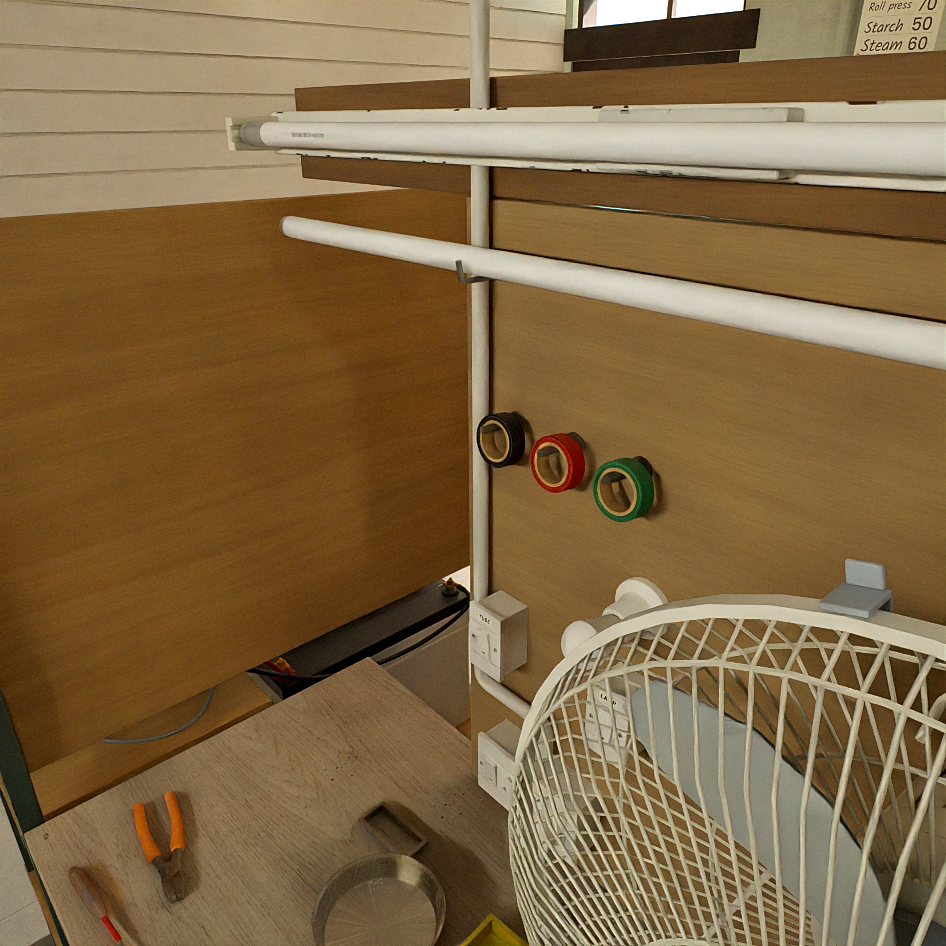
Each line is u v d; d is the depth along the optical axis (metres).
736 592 0.658
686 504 0.671
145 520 1.083
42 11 2.027
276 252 1.089
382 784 1.080
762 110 0.479
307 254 1.122
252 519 1.201
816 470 0.571
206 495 1.135
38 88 2.074
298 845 0.990
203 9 2.283
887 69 0.463
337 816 1.031
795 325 0.498
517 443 0.775
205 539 1.157
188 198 2.424
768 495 0.607
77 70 2.120
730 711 0.701
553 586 0.839
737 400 0.604
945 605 0.529
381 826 1.013
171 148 2.345
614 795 0.337
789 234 0.536
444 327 1.341
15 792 1.049
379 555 1.408
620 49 3.049
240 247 1.052
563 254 0.694
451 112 0.715
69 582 1.039
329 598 1.359
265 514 1.214
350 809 1.041
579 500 0.770
